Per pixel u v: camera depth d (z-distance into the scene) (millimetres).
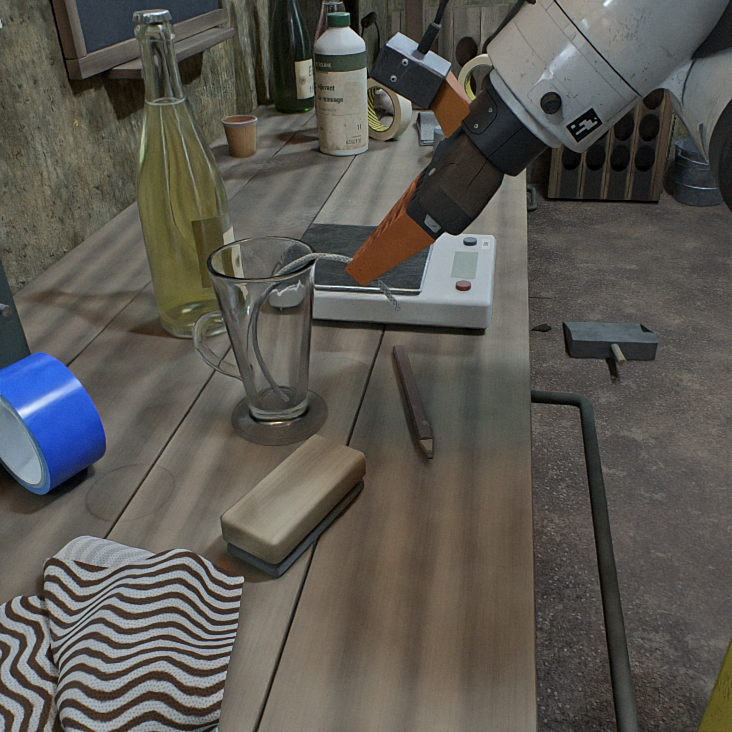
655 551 1544
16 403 503
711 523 1607
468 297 723
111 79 1052
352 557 491
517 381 665
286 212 1062
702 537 1573
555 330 2357
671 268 2723
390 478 557
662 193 3422
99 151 1032
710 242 2916
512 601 455
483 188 438
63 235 960
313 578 476
